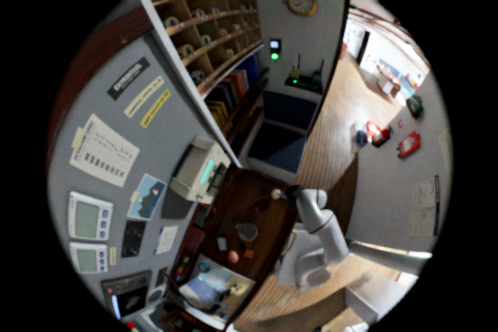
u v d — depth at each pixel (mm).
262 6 303
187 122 332
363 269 737
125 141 168
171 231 380
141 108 180
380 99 1834
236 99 630
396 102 1713
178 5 99
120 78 103
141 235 235
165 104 237
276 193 677
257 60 636
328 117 1808
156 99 207
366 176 1110
